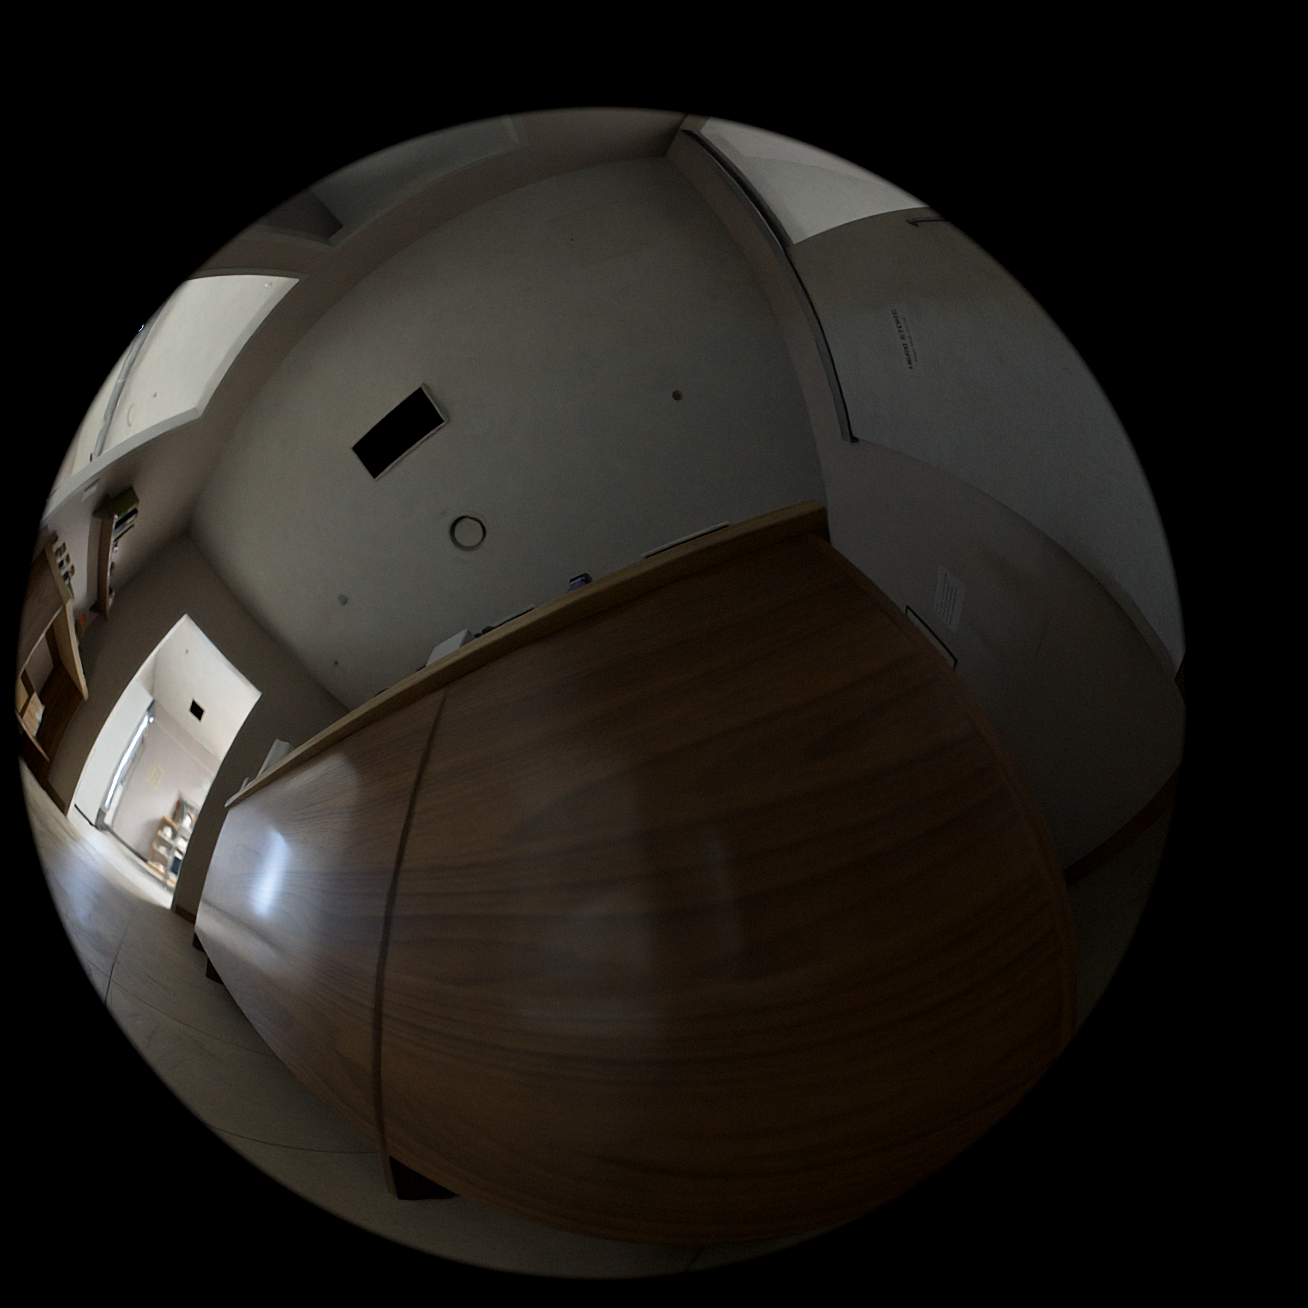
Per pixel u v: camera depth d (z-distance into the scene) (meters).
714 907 0.213
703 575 0.466
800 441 1.703
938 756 0.190
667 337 1.305
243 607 2.200
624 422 1.693
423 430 1.589
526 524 2.129
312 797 0.617
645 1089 0.137
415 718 0.582
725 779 0.274
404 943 0.290
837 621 0.314
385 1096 0.155
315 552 2.038
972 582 0.924
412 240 0.594
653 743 0.329
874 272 0.321
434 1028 0.212
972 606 0.976
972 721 0.185
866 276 0.370
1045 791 0.613
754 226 0.527
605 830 0.293
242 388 0.829
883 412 0.910
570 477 1.928
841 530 1.984
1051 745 0.584
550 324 1.235
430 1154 0.099
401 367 1.281
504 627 0.565
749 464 1.854
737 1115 0.101
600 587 0.505
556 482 1.946
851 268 0.388
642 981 0.197
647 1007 0.182
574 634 0.511
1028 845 0.106
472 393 1.493
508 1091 0.156
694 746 0.307
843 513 1.846
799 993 0.148
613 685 0.405
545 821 0.326
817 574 0.368
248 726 2.078
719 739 0.300
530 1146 0.112
